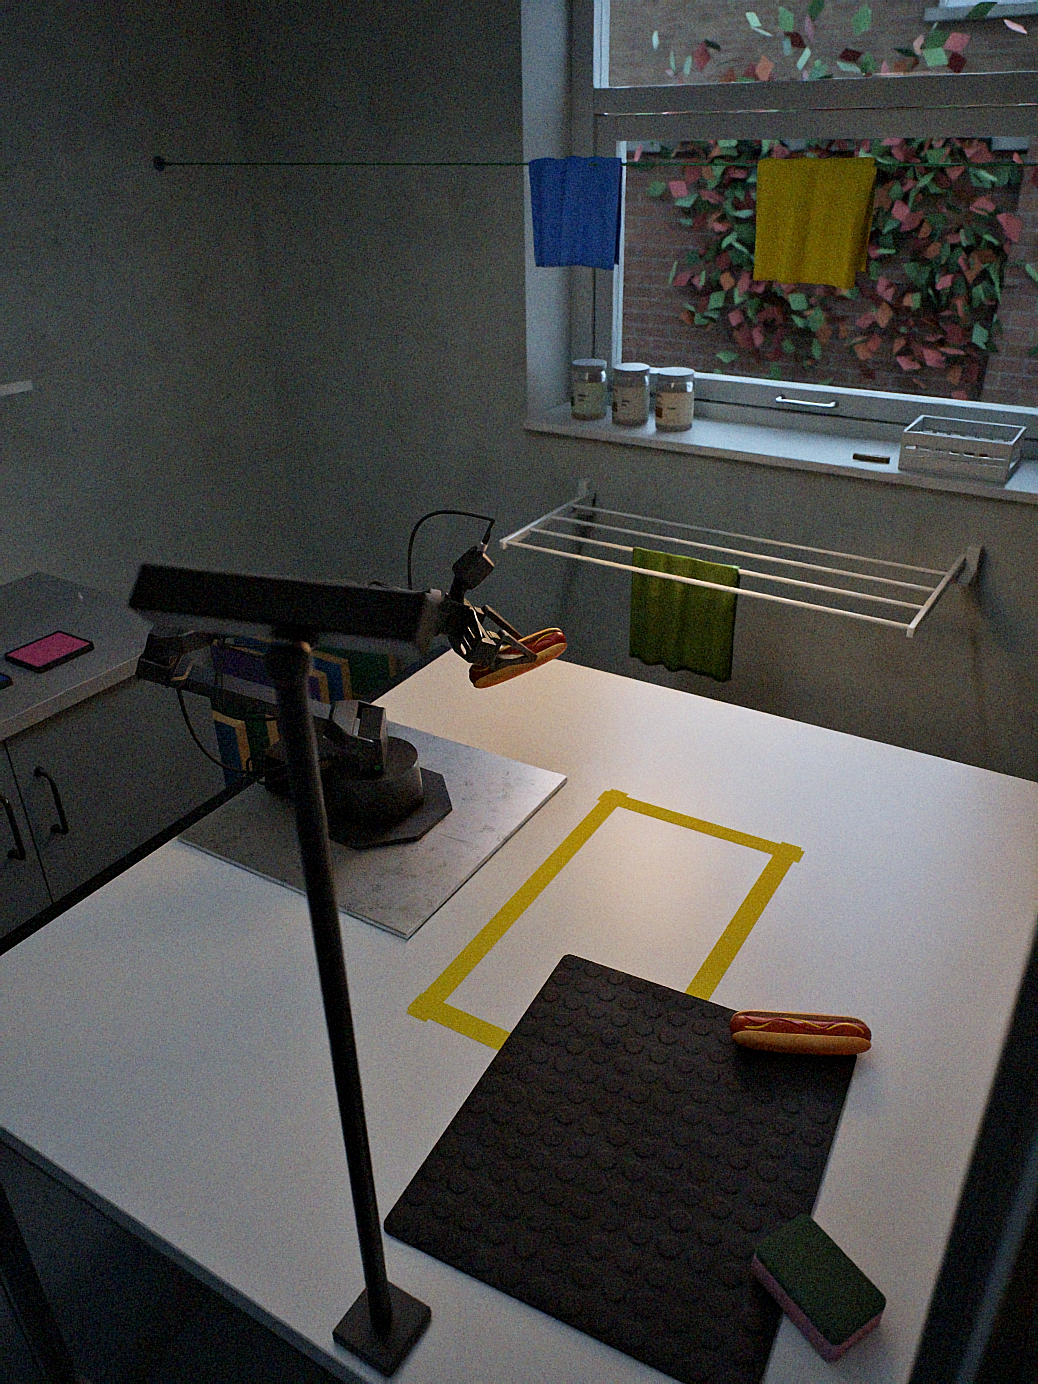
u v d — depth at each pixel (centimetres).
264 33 242.8
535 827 149.7
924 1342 48.0
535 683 187.9
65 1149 103.9
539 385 247.9
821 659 231.5
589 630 263.3
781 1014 113.2
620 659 261.8
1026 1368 84.0
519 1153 102.0
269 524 299.1
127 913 135.0
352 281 258.5
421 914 132.3
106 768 203.4
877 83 197.6
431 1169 100.6
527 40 212.4
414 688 187.2
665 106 220.2
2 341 220.4
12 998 122.2
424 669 193.6
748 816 151.0
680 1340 86.1
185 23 238.3
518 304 236.0
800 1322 86.2
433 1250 93.4
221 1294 93.4
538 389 248.0
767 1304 88.6
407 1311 87.9
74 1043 116.0
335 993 68.5
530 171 192.2
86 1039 116.5
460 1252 93.2
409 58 225.6
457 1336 87.2
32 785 190.2
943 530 205.5
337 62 235.5
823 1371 84.2
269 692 144.6
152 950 128.9
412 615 52.9
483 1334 87.3
